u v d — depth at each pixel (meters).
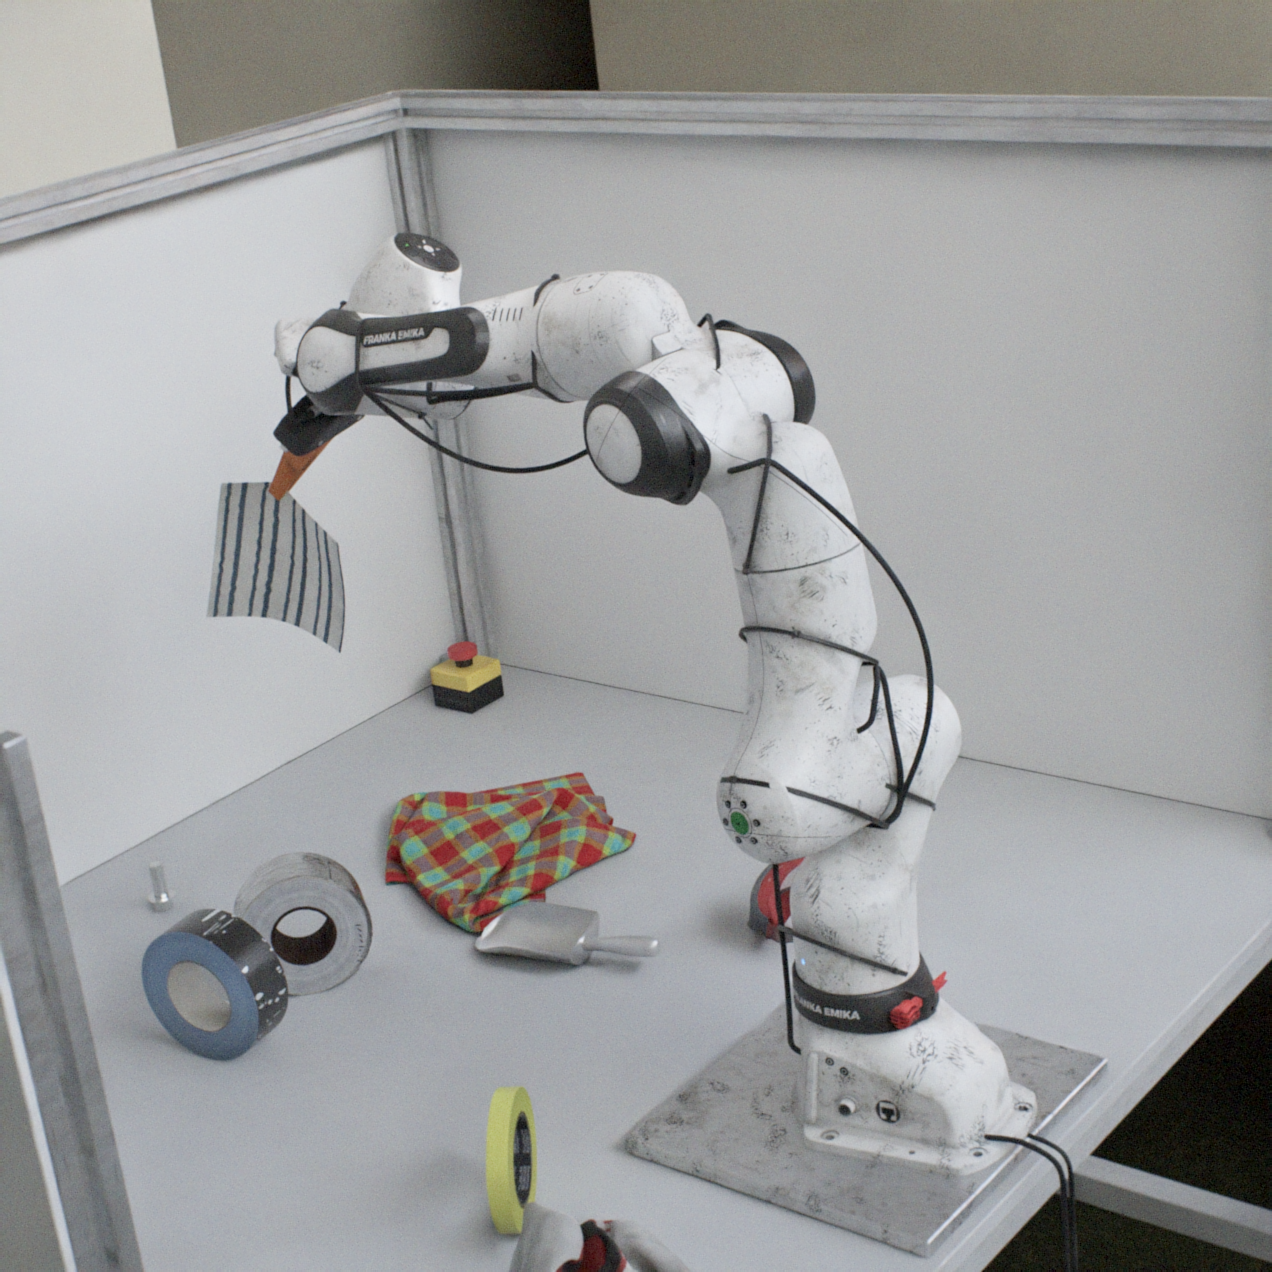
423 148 3.021
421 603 3.204
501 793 2.883
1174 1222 2.834
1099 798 2.705
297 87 7.624
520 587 3.211
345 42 7.766
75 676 2.750
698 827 2.745
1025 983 2.342
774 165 2.708
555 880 2.629
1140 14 6.228
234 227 2.842
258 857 2.795
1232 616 2.551
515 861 2.669
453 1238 2.047
